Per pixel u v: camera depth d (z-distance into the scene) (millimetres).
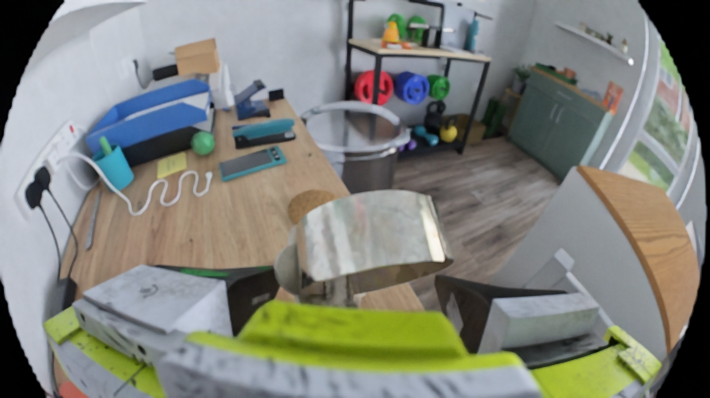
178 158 547
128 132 471
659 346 197
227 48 1181
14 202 167
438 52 1259
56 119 321
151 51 972
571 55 1553
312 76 1528
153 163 544
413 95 1695
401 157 1748
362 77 1546
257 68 1343
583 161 1615
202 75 854
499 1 1531
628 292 358
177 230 395
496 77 2151
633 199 472
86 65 431
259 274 97
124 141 478
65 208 363
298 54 1387
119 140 469
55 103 306
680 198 894
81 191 441
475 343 71
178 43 1026
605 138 1538
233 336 73
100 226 385
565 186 628
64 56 293
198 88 690
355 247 81
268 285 107
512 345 56
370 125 1133
